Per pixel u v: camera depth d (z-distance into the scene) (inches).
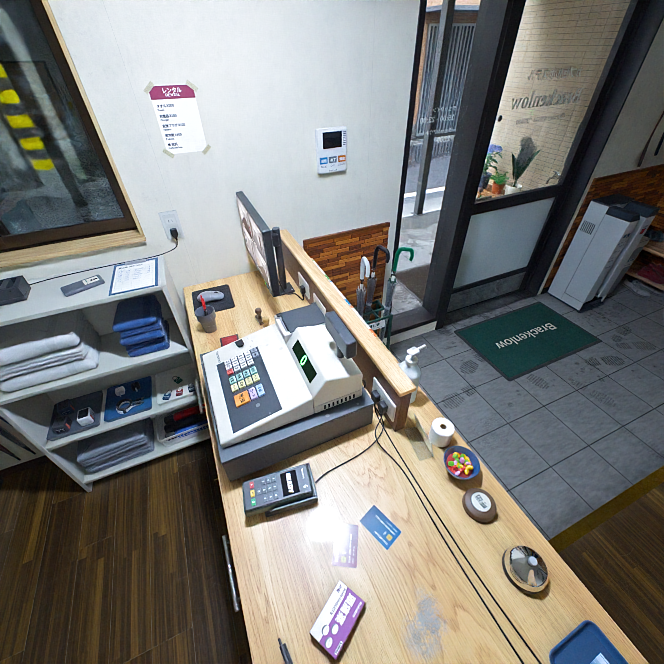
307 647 24.71
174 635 51.83
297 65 50.00
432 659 24.10
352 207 67.91
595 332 103.06
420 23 53.19
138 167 49.39
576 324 105.97
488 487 33.30
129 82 43.63
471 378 89.96
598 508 64.47
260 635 25.26
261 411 33.62
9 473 71.66
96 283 49.55
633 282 118.36
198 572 57.99
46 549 61.11
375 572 28.13
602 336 101.62
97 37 40.18
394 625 25.55
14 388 50.61
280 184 59.30
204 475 71.12
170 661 49.64
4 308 46.01
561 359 94.66
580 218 102.01
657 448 73.67
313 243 68.83
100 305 58.11
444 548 29.37
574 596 26.67
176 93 46.14
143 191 51.43
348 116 57.24
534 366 92.51
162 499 67.50
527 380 89.06
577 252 104.82
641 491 66.83
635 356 95.00
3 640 51.76
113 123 45.36
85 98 42.67
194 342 50.52
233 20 44.21
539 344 99.14
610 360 94.01
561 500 65.75
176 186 52.85
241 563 28.80
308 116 54.69
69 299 47.38
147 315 54.30
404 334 100.47
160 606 54.55
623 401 83.35
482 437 76.52
